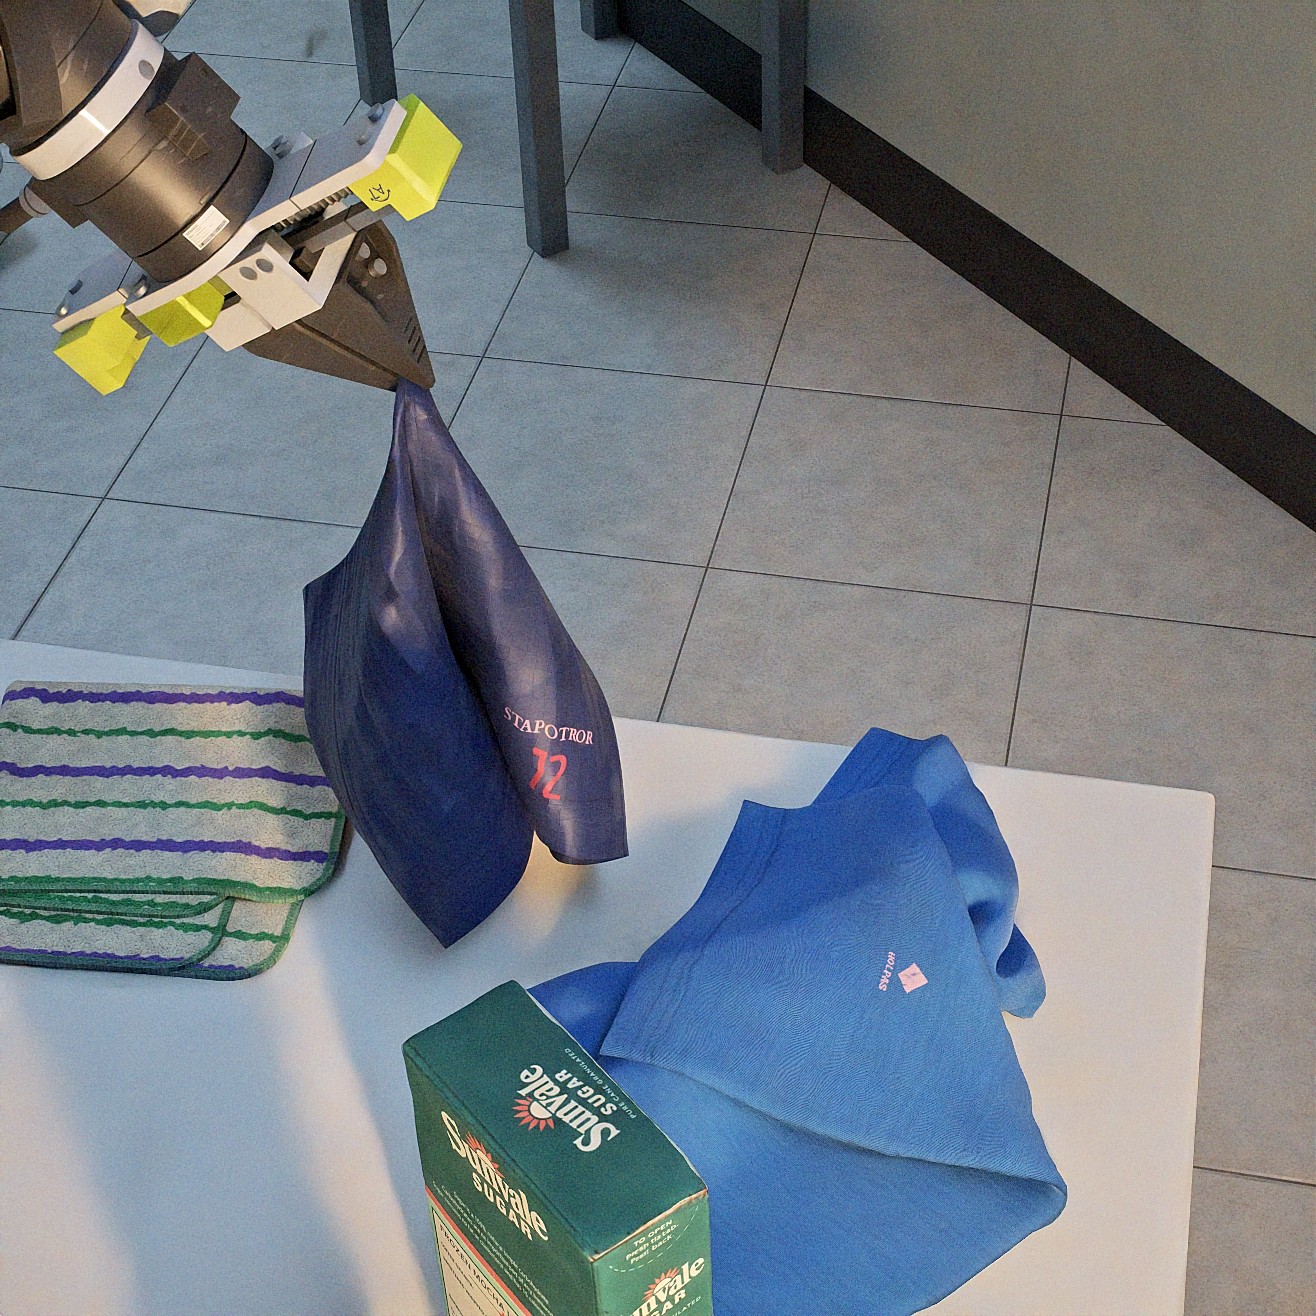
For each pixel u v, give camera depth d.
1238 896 1.918
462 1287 0.697
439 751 0.848
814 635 2.175
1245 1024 1.818
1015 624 2.179
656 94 2.960
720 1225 0.806
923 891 0.866
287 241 0.766
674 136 2.879
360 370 0.807
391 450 0.814
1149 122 2.255
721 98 2.931
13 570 2.281
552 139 2.593
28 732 0.992
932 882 0.867
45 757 0.983
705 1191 0.613
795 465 2.372
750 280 2.631
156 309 0.763
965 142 2.526
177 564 2.281
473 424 2.440
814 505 2.322
